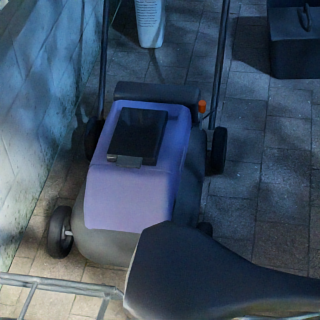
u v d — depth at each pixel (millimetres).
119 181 1670
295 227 1875
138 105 1859
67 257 1850
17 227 1867
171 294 700
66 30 2132
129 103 1868
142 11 2414
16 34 1723
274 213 1917
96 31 2492
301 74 2337
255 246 1835
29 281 903
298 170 2036
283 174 2028
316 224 1877
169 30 2643
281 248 1825
